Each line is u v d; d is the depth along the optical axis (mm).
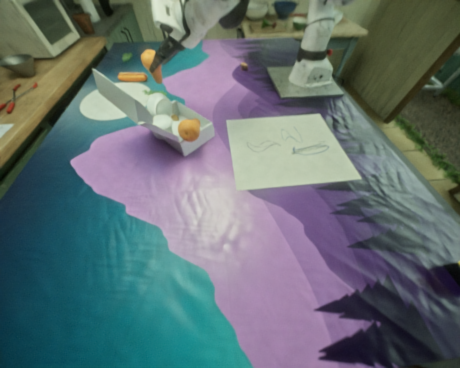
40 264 409
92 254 422
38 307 363
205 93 836
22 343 331
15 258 416
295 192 525
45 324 348
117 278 394
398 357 323
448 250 432
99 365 315
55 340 334
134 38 1793
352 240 445
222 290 382
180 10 418
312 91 825
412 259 420
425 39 1664
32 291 379
